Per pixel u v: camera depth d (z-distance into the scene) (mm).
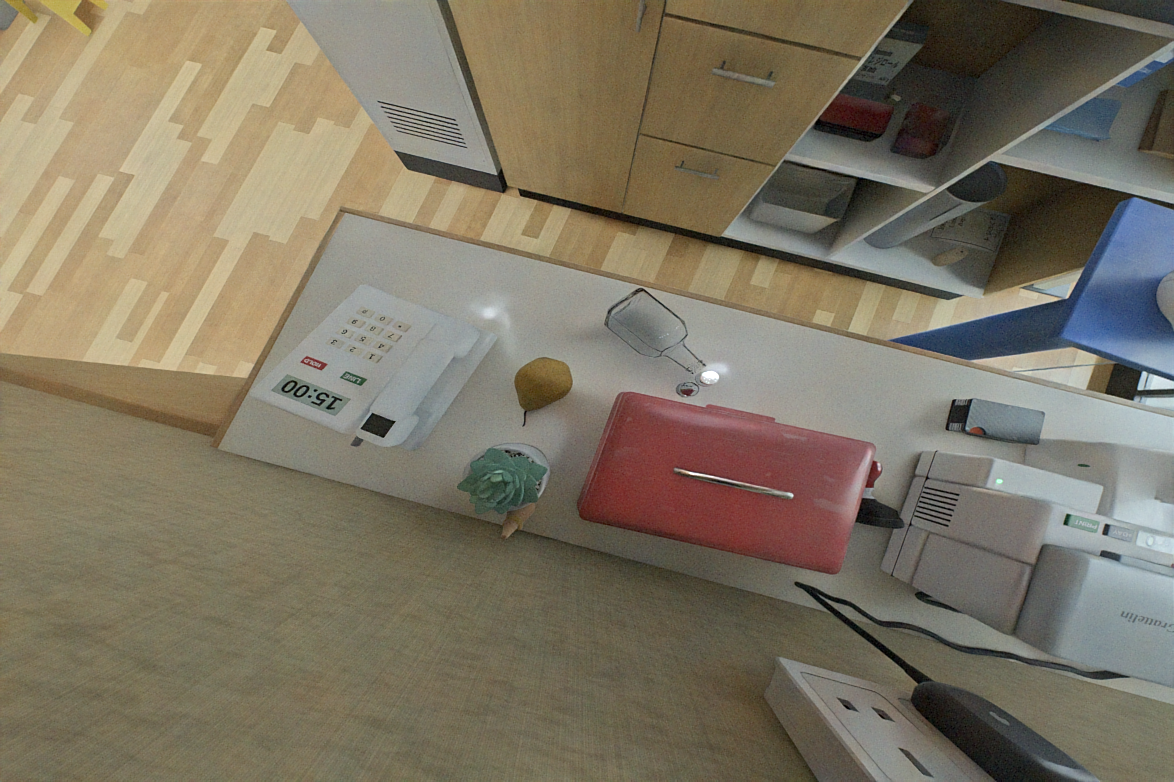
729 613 246
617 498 216
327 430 302
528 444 287
